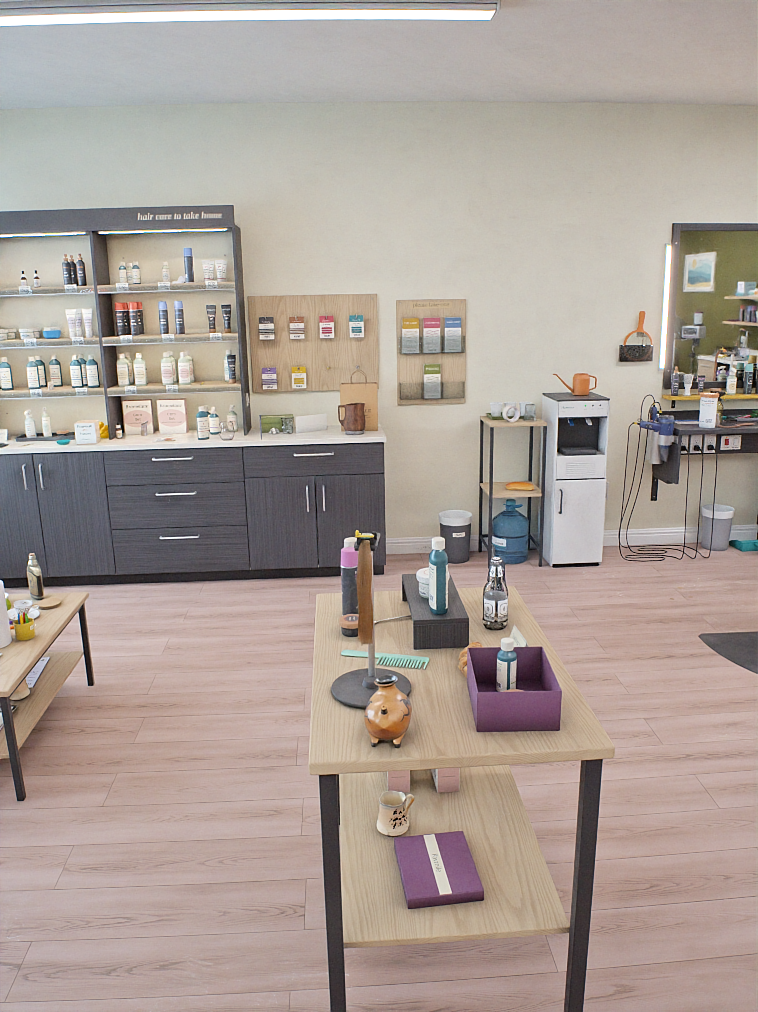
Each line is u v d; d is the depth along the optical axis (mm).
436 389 4899
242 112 4463
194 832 2483
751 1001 1819
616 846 2379
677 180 4705
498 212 4691
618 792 2643
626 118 4598
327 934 1617
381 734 1519
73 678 3526
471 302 4815
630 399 5029
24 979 1921
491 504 4761
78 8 2829
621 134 4619
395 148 4564
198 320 4729
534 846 1952
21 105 4317
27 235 4316
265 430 4724
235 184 4560
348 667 1882
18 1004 1848
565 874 2268
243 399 4590
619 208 4727
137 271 4435
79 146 4452
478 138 4578
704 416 4724
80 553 4576
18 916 2130
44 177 4482
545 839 2421
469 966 1954
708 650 3684
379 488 4590
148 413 4736
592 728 1592
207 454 4477
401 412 4959
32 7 2819
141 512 4537
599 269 4811
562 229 4738
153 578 4715
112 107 4411
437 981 1912
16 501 4475
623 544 5261
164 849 2404
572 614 4142
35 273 4418
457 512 5066
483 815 2077
